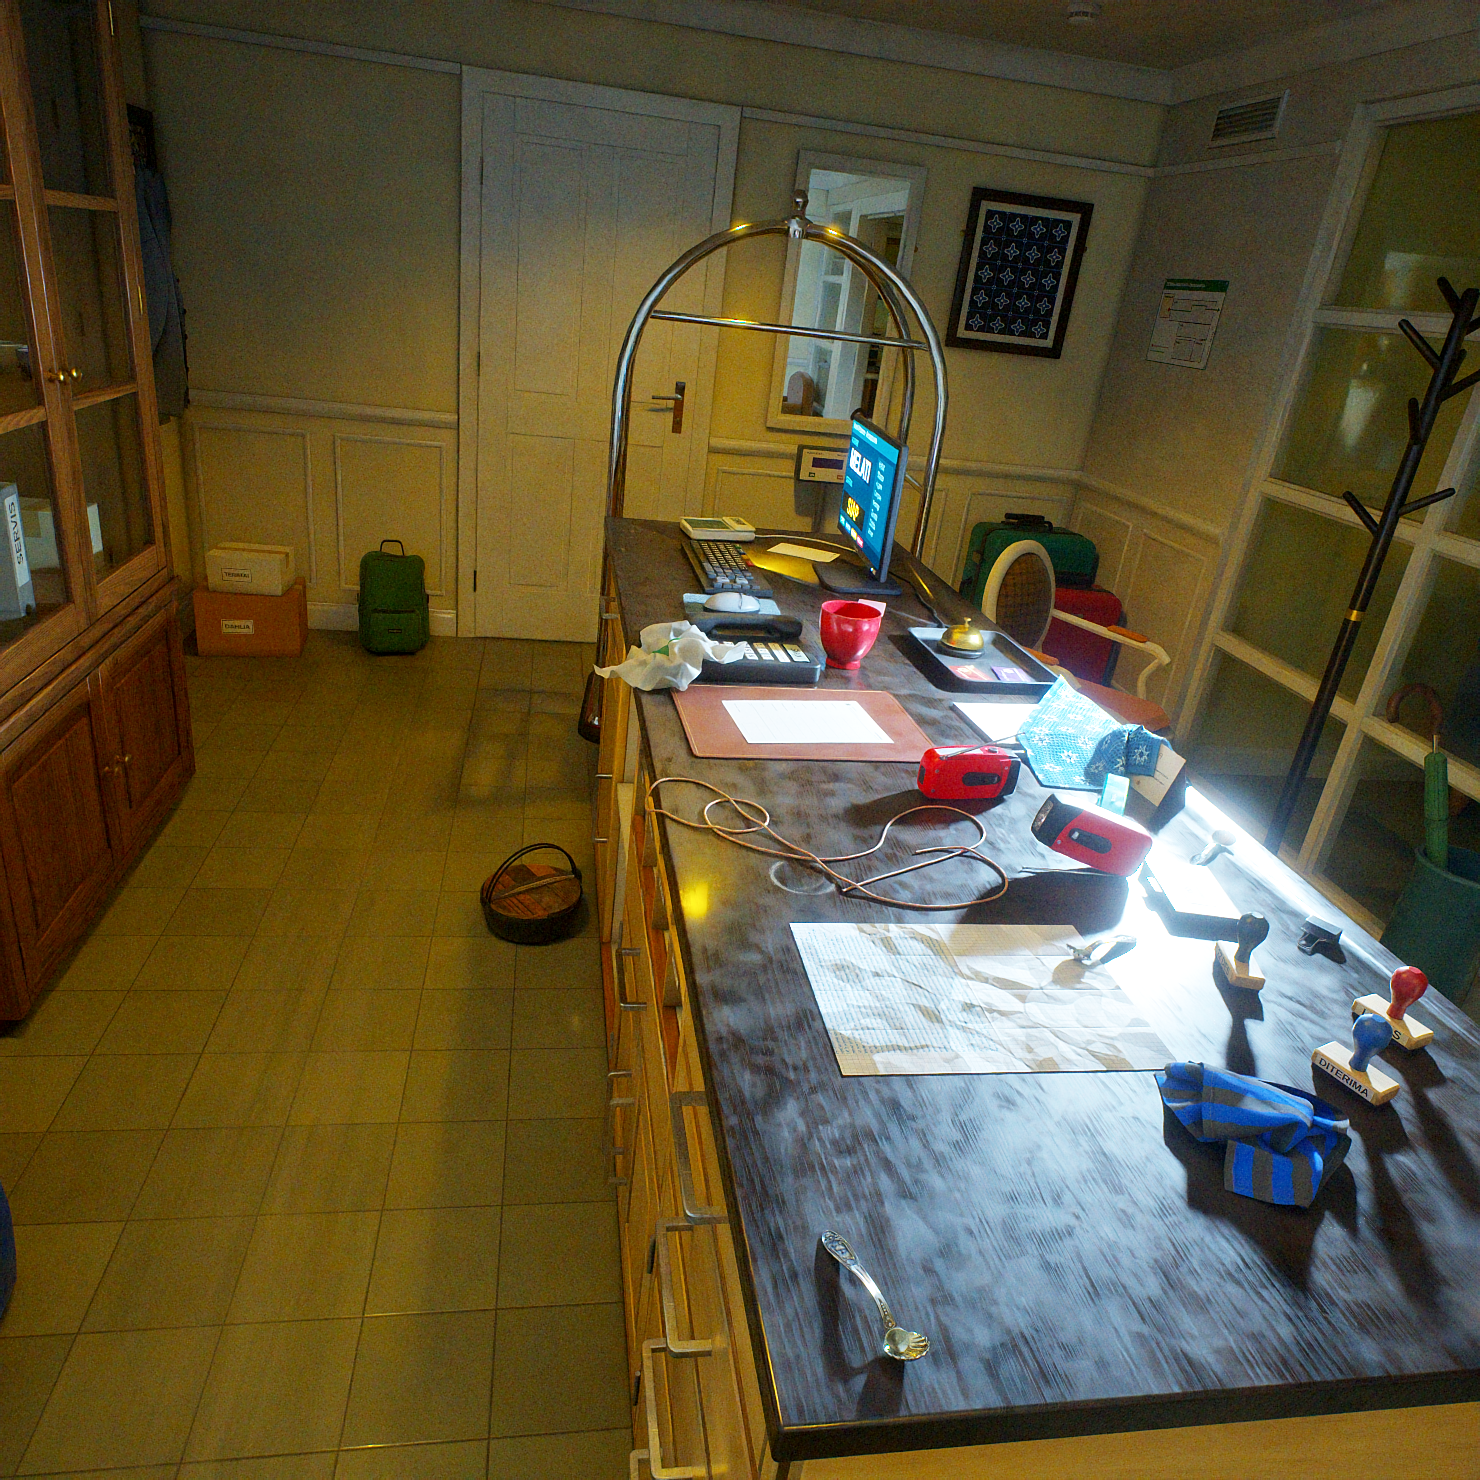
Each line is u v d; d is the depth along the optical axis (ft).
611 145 12.468
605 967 7.626
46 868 6.940
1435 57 9.258
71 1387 4.811
